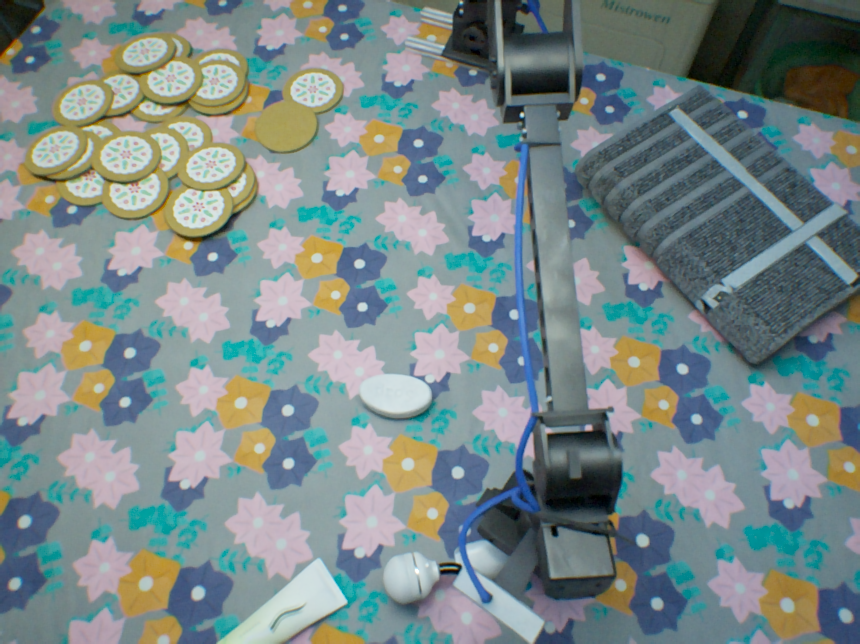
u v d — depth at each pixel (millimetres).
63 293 968
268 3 1222
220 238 1009
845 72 1945
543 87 680
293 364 922
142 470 860
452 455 869
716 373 918
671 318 954
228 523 832
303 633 780
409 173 1061
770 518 836
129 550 818
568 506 639
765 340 865
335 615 788
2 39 2360
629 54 1611
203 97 1105
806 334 943
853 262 905
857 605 794
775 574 809
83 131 1067
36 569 809
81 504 842
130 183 1035
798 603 795
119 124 1101
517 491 677
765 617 788
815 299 883
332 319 952
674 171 970
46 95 1127
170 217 998
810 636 780
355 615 788
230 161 1039
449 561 814
